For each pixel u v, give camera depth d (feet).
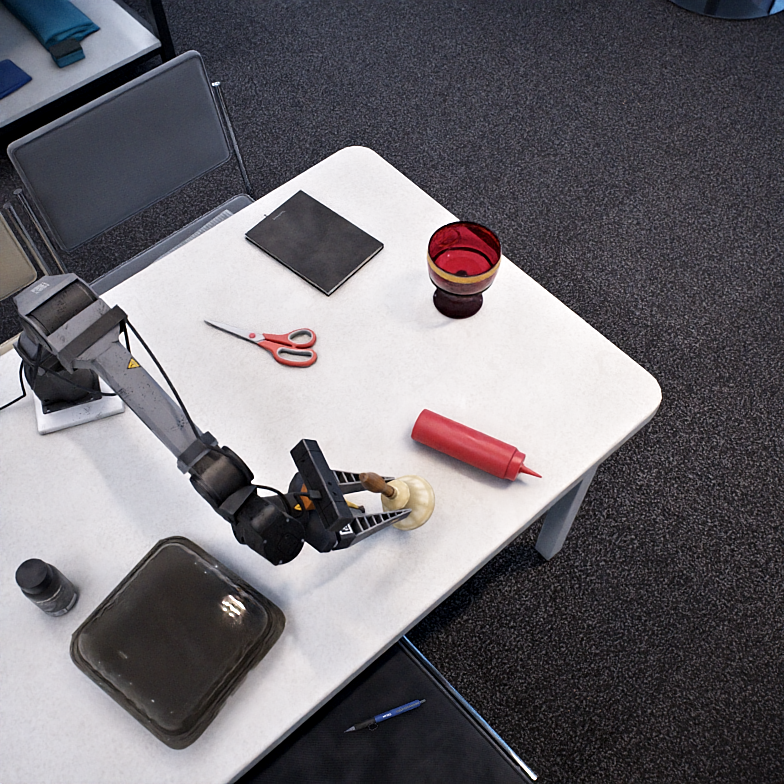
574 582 6.455
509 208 8.461
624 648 6.189
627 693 6.025
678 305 7.791
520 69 9.554
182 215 8.511
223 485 3.267
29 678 3.797
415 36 9.900
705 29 9.847
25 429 4.467
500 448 4.151
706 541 6.601
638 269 8.021
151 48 9.122
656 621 6.286
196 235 6.302
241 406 4.511
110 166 5.706
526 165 8.767
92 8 9.459
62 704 3.735
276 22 10.094
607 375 4.560
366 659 3.812
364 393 4.536
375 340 4.714
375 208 5.230
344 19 10.095
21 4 9.330
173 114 5.795
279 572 4.028
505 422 4.424
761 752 5.804
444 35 9.897
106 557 4.086
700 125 9.018
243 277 4.969
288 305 4.854
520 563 6.542
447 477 4.267
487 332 4.725
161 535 4.139
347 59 9.711
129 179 5.855
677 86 9.347
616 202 8.471
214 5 10.294
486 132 9.036
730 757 5.792
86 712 3.715
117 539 4.133
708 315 7.725
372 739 4.502
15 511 4.223
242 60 9.744
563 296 7.875
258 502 3.283
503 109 9.216
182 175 6.135
